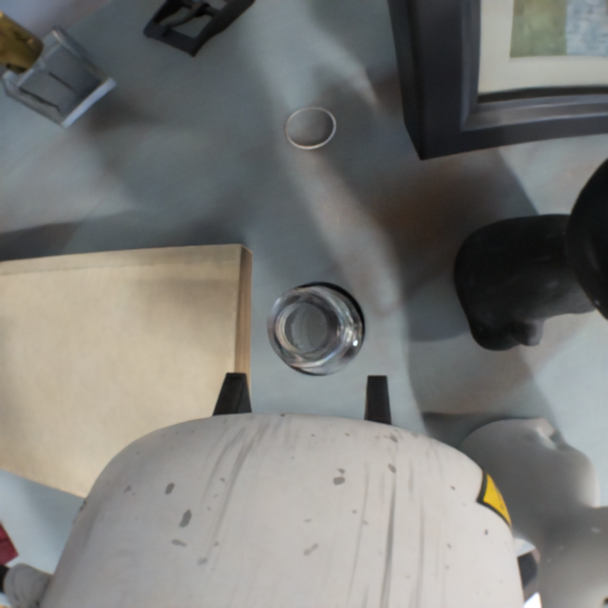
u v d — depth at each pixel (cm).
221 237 17.8
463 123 13.7
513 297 11.5
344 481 5.1
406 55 11.4
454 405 15.9
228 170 17.9
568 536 6.8
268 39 17.9
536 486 10.1
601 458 14.5
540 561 7.5
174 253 16.5
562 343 15.1
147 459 5.9
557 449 12.3
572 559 6.1
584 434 14.7
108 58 19.7
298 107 17.5
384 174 16.7
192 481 5.2
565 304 10.4
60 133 20.0
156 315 16.3
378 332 16.6
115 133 19.2
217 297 15.9
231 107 18.1
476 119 13.7
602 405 14.6
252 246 17.6
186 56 18.7
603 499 14.3
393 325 16.5
